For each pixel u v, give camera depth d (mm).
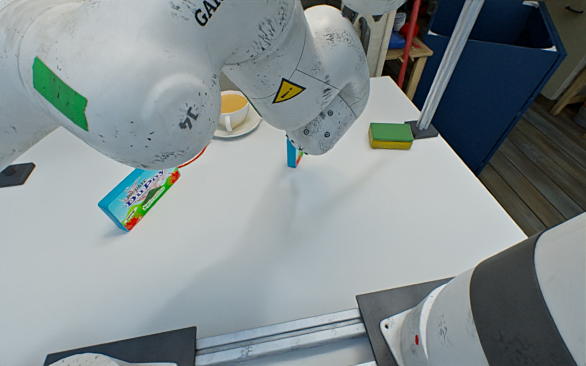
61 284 417
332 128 327
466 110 1397
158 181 508
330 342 349
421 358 260
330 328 342
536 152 1882
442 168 563
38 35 131
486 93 1303
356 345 354
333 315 351
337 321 347
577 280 52
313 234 466
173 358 318
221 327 372
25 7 147
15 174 563
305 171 566
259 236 465
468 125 1445
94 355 257
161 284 413
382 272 418
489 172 1767
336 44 236
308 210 499
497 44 1156
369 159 586
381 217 486
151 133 128
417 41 1238
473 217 481
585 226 54
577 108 2220
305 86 228
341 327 341
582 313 50
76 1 151
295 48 192
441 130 1530
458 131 1492
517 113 1305
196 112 142
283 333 343
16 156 201
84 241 466
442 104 1429
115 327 375
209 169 576
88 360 254
